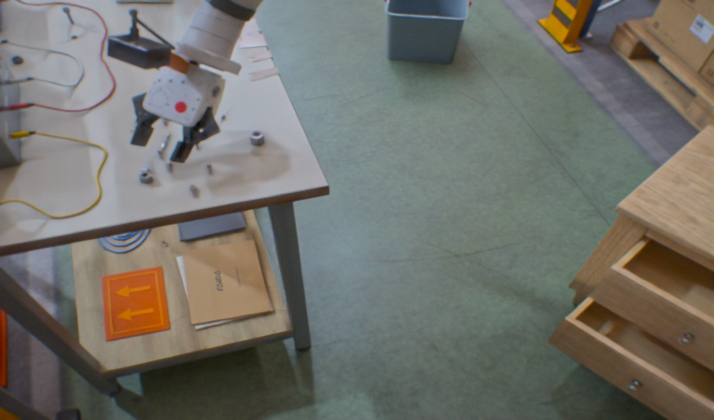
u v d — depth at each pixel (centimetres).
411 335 174.7
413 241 196.3
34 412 147.5
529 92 244.7
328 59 257.2
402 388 164.5
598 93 244.8
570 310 180.5
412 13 267.2
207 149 103.1
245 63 118.3
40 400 161.2
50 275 186.4
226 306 158.8
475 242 196.3
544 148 224.3
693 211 136.6
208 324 156.2
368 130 229.5
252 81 114.8
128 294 161.9
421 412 160.3
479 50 262.4
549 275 188.4
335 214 203.1
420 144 224.9
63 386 163.7
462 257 192.4
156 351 151.9
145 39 83.4
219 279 164.2
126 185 97.7
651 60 255.6
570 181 213.8
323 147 223.4
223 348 154.7
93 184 97.7
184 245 172.9
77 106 109.7
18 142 102.0
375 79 249.0
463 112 236.6
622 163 219.8
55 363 167.9
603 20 277.9
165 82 93.8
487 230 199.5
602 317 158.5
